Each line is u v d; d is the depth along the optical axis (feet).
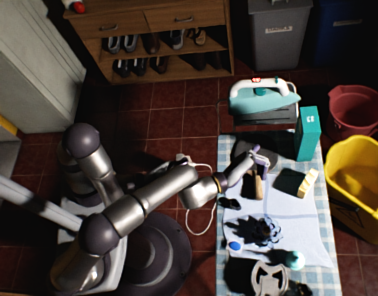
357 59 7.512
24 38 6.390
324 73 7.651
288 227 3.492
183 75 8.108
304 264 3.219
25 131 8.438
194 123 7.714
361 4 6.086
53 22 7.371
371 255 5.786
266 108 4.137
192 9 6.152
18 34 6.226
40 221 7.327
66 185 4.498
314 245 3.363
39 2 6.899
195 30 7.609
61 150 3.381
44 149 8.209
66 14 6.457
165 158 7.442
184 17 6.329
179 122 7.807
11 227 7.398
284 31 6.784
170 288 6.027
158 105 8.151
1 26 5.803
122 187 3.559
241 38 8.575
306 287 3.173
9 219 7.500
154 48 7.451
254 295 3.142
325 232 3.401
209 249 6.358
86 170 2.917
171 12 6.240
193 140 7.513
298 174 3.732
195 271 6.224
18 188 3.013
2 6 5.846
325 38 6.906
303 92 7.530
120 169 7.536
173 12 6.238
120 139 7.910
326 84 7.509
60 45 7.611
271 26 6.678
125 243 4.155
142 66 8.220
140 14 6.324
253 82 3.865
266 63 7.721
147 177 3.616
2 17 5.835
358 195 6.227
